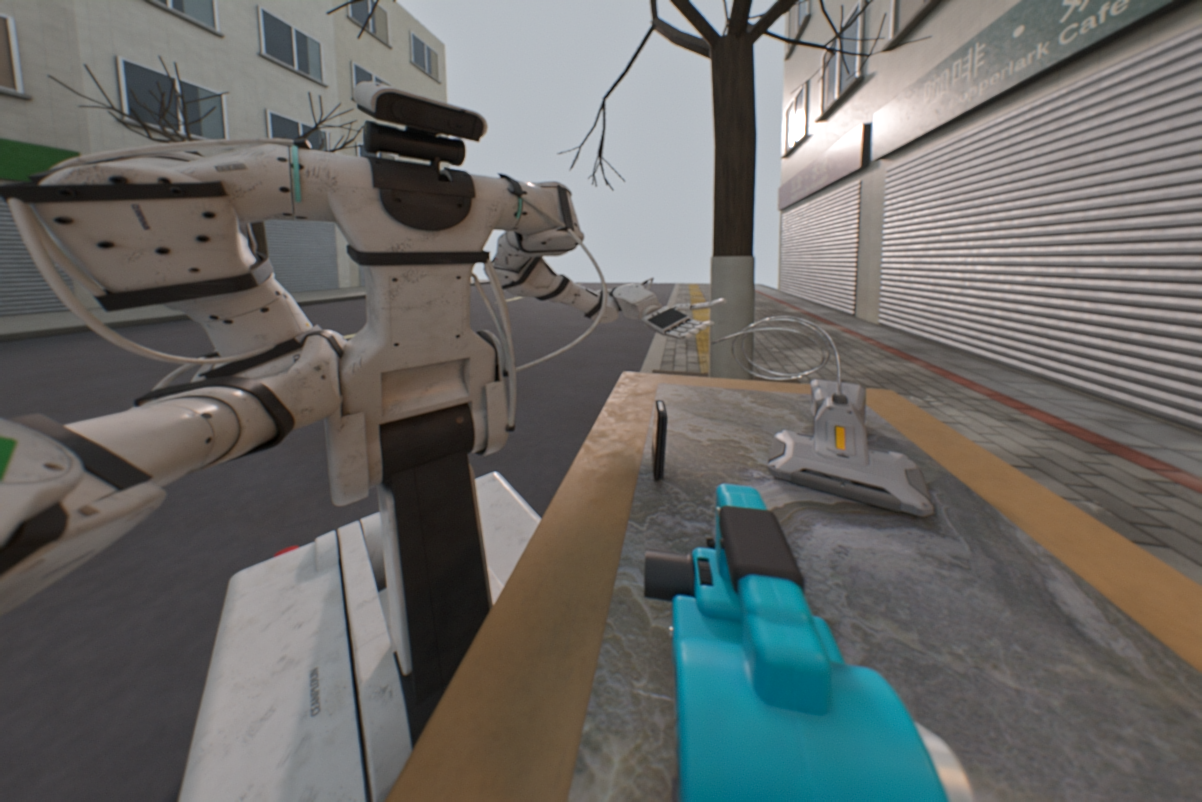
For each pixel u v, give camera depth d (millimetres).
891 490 414
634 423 640
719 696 163
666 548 359
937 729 220
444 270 458
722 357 2049
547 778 202
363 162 398
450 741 218
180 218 307
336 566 664
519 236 625
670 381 860
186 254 321
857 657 260
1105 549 357
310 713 448
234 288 355
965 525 388
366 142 418
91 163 306
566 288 887
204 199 310
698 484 461
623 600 305
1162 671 250
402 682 433
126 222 291
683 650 184
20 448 151
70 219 272
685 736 153
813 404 630
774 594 184
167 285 326
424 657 432
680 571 269
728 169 1949
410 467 472
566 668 256
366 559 658
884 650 265
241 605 590
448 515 485
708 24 1875
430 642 439
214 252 331
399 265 425
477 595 480
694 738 152
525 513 800
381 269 415
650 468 498
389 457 452
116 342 277
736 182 1936
